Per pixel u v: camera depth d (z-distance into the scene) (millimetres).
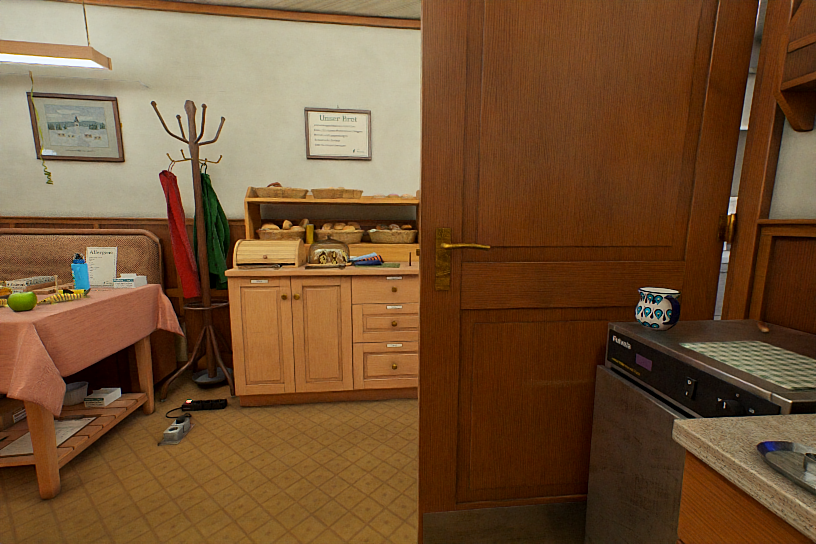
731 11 1049
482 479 1188
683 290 1162
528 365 1146
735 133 1103
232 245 2699
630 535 899
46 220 2533
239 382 2155
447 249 1002
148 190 2591
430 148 1014
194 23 2473
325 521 1396
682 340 856
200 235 2369
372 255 2373
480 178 1044
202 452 1807
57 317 1474
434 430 1141
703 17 1051
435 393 1123
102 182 2554
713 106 1084
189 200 2629
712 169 1112
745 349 792
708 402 707
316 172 2693
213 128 2577
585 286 1125
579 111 1046
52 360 1463
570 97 1038
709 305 1180
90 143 2501
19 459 1550
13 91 2424
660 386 823
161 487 1577
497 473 1190
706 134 1094
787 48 922
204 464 1719
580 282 1121
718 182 1121
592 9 1010
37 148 2468
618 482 938
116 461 1747
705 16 1051
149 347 2136
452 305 1088
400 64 2647
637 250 1134
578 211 1090
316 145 2660
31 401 1322
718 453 451
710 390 703
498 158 1041
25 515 1442
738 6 1049
